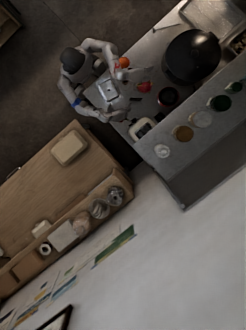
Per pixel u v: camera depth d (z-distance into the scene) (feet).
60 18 10.365
